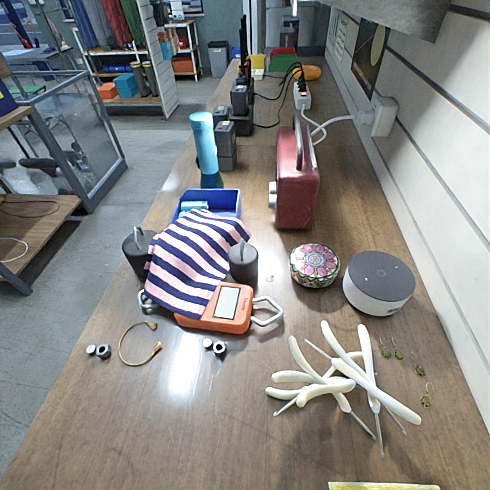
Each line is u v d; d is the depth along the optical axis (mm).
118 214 2083
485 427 330
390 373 377
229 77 1429
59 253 1815
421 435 327
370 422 338
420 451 316
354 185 696
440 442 321
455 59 417
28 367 1290
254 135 926
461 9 420
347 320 435
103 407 362
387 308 407
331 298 465
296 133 521
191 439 334
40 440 339
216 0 4039
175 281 456
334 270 457
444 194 431
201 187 664
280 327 432
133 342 424
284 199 520
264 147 862
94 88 2072
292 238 571
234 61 1668
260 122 1001
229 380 379
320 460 314
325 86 1260
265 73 1454
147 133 3111
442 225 432
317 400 358
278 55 1503
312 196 510
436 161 456
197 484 304
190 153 854
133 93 3362
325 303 459
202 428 341
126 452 327
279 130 629
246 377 381
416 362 383
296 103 1071
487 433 326
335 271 456
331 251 488
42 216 1848
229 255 473
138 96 3371
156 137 3026
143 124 3301
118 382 384
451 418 338
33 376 1260
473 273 362
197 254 477
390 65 663
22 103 1539
